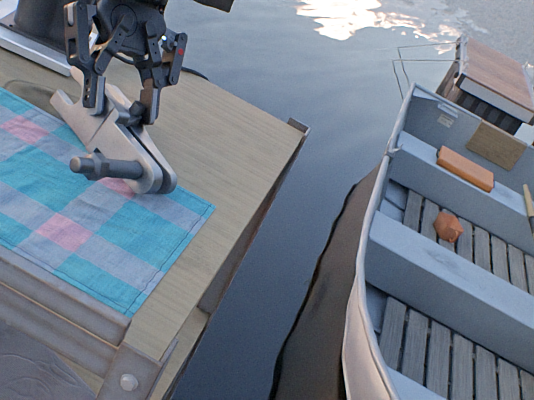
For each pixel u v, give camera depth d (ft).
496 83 21.884
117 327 1.687
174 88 3.099
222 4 2.307
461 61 22.468
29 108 2.438
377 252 11.552
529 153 17.342
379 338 10.953
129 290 1.895
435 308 11.677
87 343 1.733
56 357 3.131
